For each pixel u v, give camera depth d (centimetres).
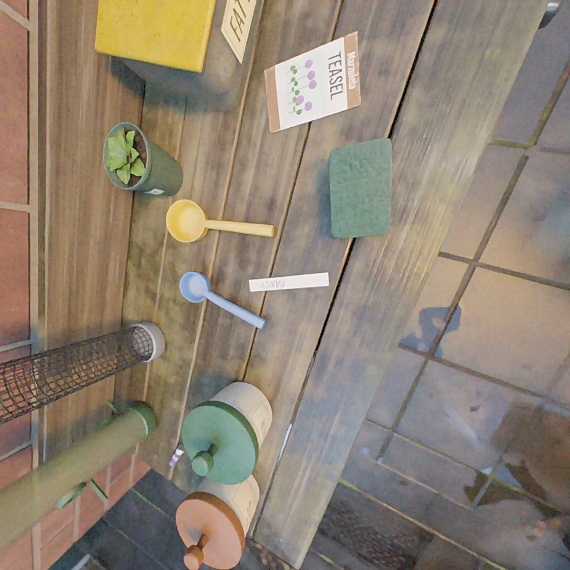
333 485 33.4
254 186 30.3
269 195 29.9
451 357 98.7
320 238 28.6
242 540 30.7
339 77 24.9
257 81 28.1
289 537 37.6
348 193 23.8
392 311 27.2
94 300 36.6
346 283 28.4
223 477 29.0
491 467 100.4
